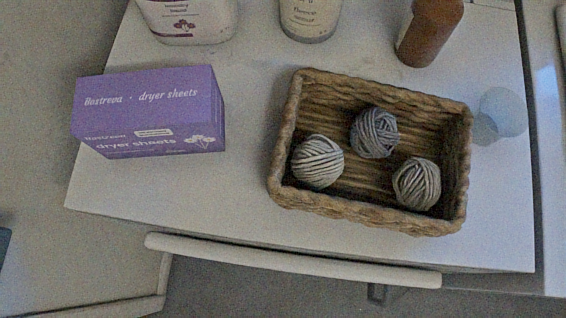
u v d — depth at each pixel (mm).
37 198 588
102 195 506
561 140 528
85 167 518
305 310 1307
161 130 434
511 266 473
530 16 598
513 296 1308
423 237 487
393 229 469
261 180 512
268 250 604
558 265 472
